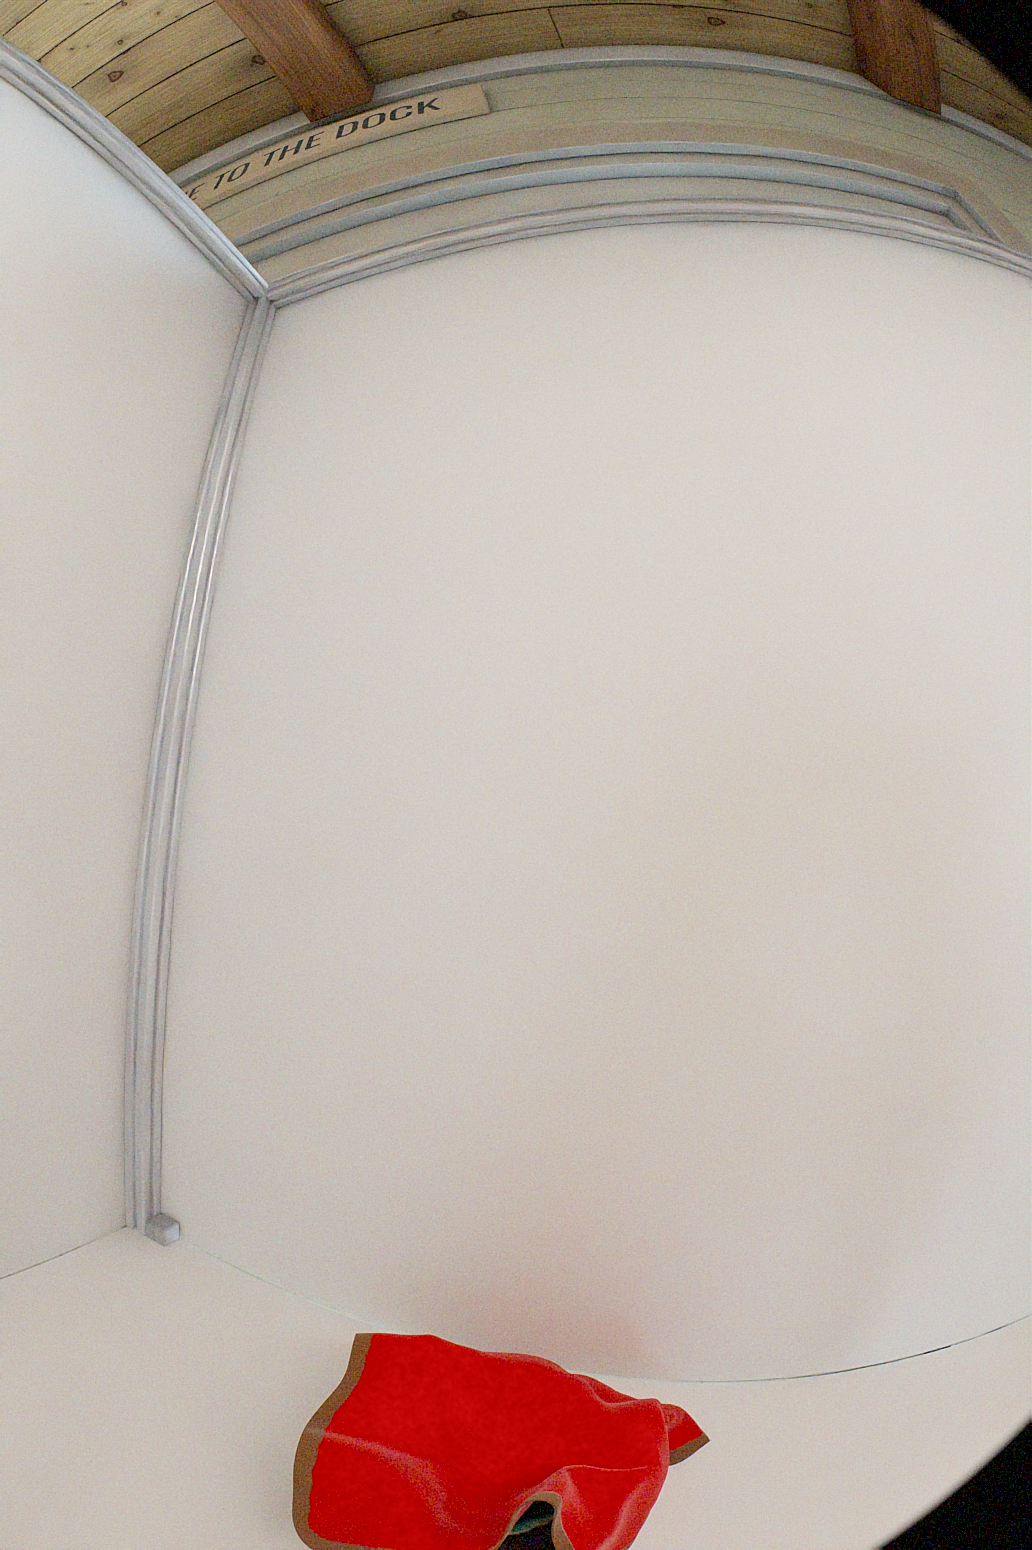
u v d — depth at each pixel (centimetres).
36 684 31.5
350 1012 31.8
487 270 36.4
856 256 21.1
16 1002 29.5
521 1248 24.3
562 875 27.9
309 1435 12.6
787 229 24.1
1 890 29.3
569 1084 25.6
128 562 37.3
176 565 41.4
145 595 38.9
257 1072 33.8
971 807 17.7
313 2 44.6
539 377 32.9
